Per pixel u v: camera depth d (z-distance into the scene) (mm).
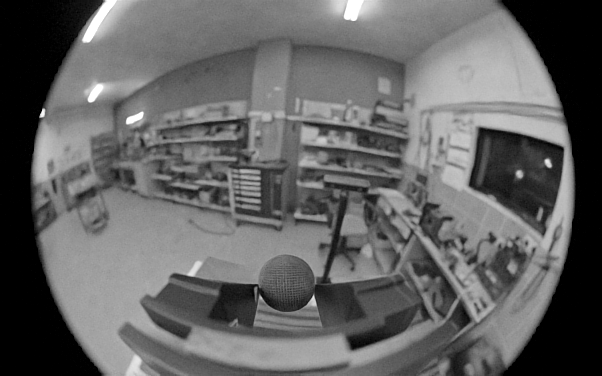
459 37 482
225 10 838
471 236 777
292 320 393
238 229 2196
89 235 808
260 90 2006
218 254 1648
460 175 999
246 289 79
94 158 1842
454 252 660
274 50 1756
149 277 981
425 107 1509
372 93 2071
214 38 1398
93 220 962
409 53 1406
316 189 2679
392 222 1738
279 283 100
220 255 1640
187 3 480
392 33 1108
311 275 116
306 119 1941
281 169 1888
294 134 2420
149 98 2208
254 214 2148
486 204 657
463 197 950
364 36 1378
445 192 1222
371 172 2110
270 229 2302
